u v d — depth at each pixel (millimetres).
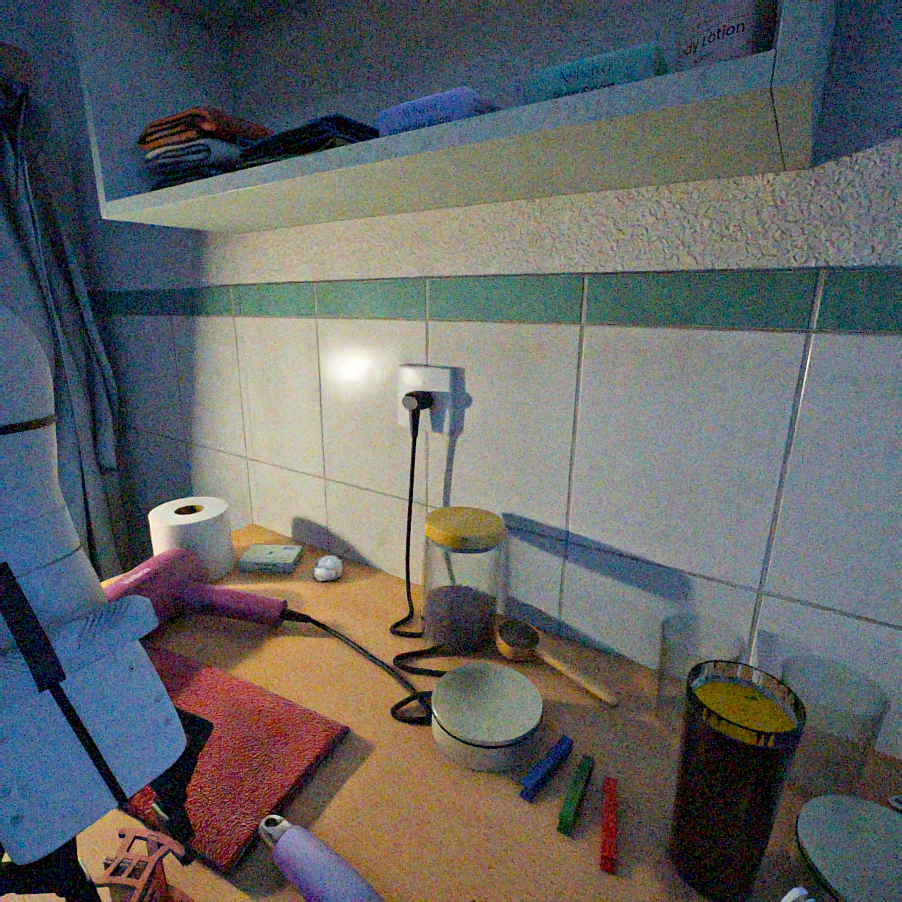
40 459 297
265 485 939
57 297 1020
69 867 307
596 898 361
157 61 688
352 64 654
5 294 940
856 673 480
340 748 485
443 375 656
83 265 1158
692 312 492
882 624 460
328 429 813
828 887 341
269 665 596
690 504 532
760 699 355
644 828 410
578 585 625
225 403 955
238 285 863
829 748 484
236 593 662
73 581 302
